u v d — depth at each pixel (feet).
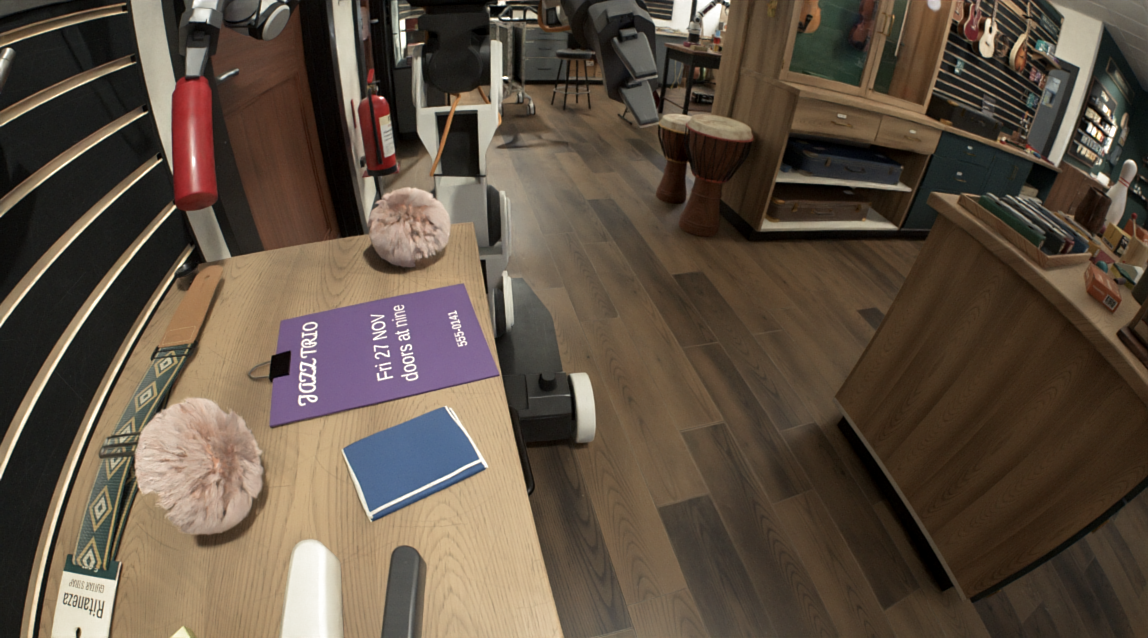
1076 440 1.767
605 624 2.938
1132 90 8.609
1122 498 1.358
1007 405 2.354
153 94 1.339
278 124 3.584
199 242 1.901
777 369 5.077
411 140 10.724
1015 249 2.164
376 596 0.797
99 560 0.646
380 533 0.908
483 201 2.947
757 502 3.763
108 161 1.061
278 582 0.777
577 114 13.061
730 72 6.653
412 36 10.853
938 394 3.009
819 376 5.018
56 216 0.814
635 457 4.109
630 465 4.041
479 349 1.363
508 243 3.265
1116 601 2.186
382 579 0.827
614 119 12.840
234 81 2.517
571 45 17.269
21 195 0.659
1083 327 1.669
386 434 1.069
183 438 0.697
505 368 4.117
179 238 1.630
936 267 2.903
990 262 2.403
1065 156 10.657
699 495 3.819
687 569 3.289
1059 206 11.408
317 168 4.801
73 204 0.895
